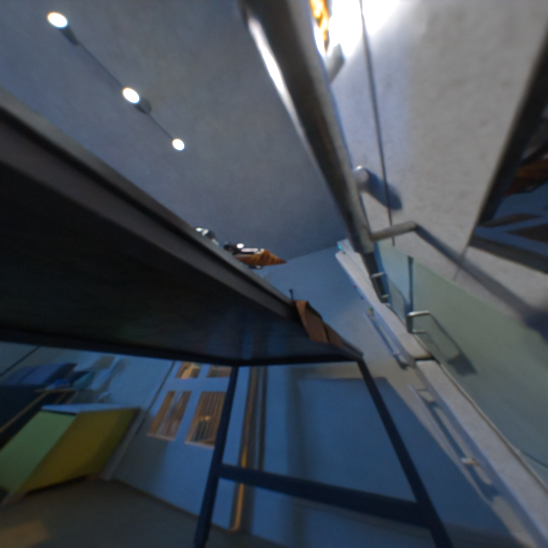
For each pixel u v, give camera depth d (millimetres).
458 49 63
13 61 880
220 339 543
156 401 1250
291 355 822
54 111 1040
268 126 1099
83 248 185
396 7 72
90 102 1007
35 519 659
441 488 528
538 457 217
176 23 787
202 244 180
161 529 614
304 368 1004
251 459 757
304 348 670
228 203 1562
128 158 1255
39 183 96
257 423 861
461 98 70
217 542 563
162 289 263
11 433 1366
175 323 405
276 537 570
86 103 1011
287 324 316
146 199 145
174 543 559
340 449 682
